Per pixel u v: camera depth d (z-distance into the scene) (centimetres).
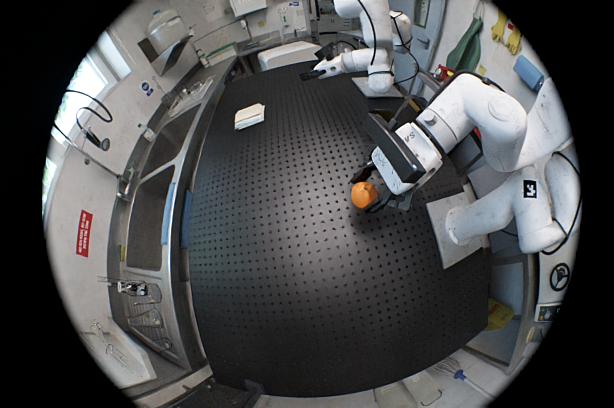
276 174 49.7
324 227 42.0
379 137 19.8
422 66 96.7
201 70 117.6
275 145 54.4
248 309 35.7
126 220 48.7
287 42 117.8
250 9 70.1
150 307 31.9
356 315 32.7
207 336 32.2
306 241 41.2
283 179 48.8
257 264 40.2
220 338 32.1
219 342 31.5
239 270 40.0
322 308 34.4
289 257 40.1
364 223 41.1
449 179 42.2
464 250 32.4
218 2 53.3
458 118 13.3
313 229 42.2
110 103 27.6
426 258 35.2
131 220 49.8
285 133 56.1
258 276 39.0
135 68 36.2
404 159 16.4
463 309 26.4
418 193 42.1
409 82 129.5
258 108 62.7
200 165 56.9
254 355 29.9
